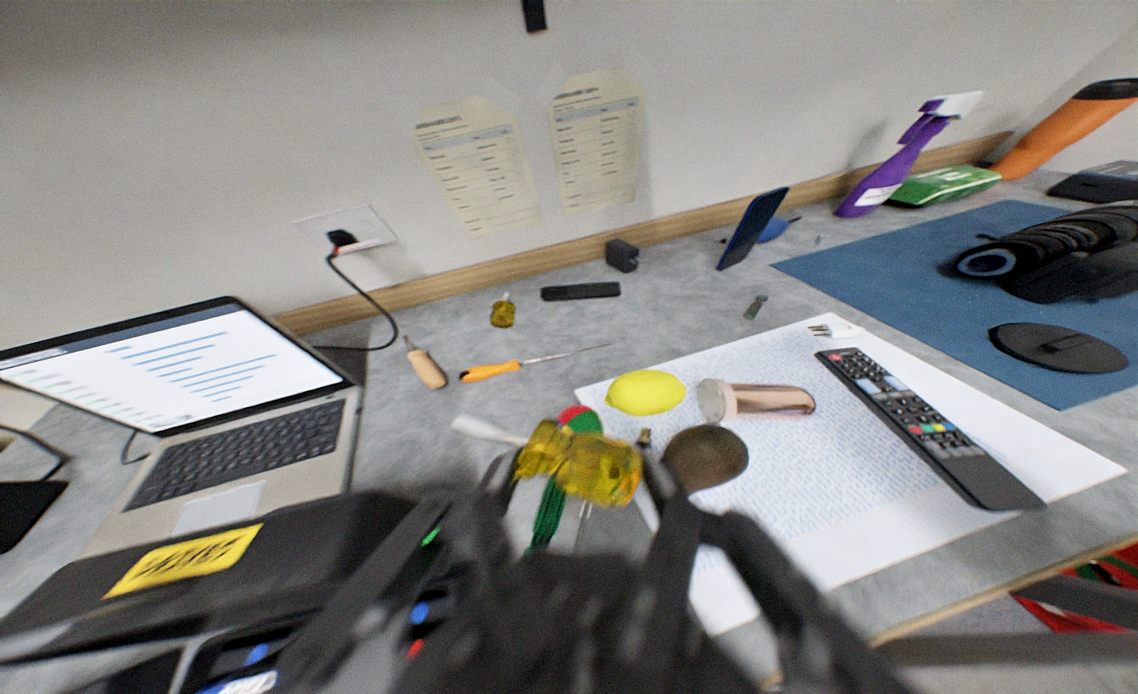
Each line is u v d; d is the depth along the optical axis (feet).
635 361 1.286
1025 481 0.792
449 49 0.934
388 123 1.056
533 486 0.970
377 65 0.921
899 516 0.777
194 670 0.638
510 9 0.895
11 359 0.961
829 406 1.015
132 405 1.169
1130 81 1.530
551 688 0.177
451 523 0.337
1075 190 1.636
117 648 0.562
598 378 1.249
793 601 0.226
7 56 0.730
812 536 0.774
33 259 1.120
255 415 1.331
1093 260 1.028
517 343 1.478
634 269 1.771
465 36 0.919
